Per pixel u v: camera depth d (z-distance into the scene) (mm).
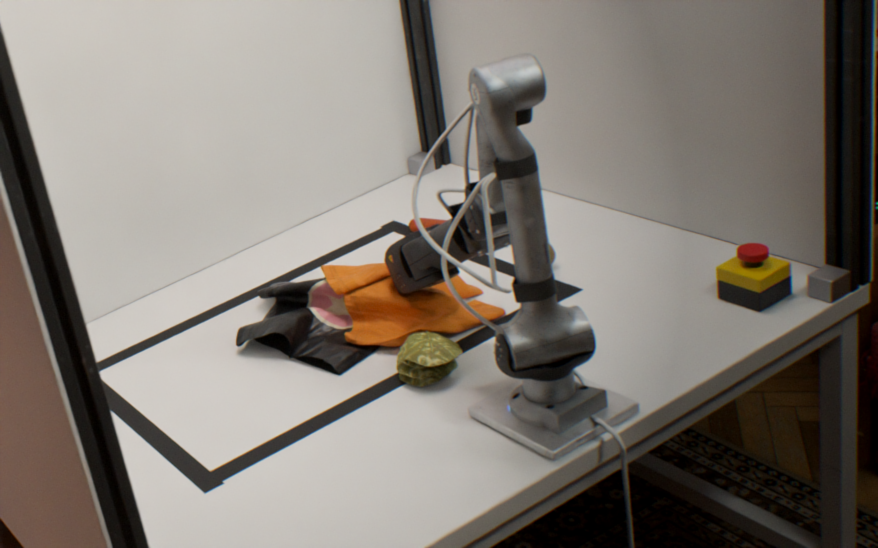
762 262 1687
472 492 1491
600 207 2083
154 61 2108
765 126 1730
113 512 1210
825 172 1628
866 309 2164
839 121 1590
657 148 1925
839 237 1658
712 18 1739
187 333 2057
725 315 1694
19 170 1075
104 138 2106
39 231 1100
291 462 1645
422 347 1742
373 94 2336
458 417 1639
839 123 1591
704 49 1772
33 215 1093
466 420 1629
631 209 2027
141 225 2186
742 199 1816
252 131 2237
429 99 2348
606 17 1914
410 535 1449
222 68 2172
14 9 1970
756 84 1716
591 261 1925
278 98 2242
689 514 2331
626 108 1950
